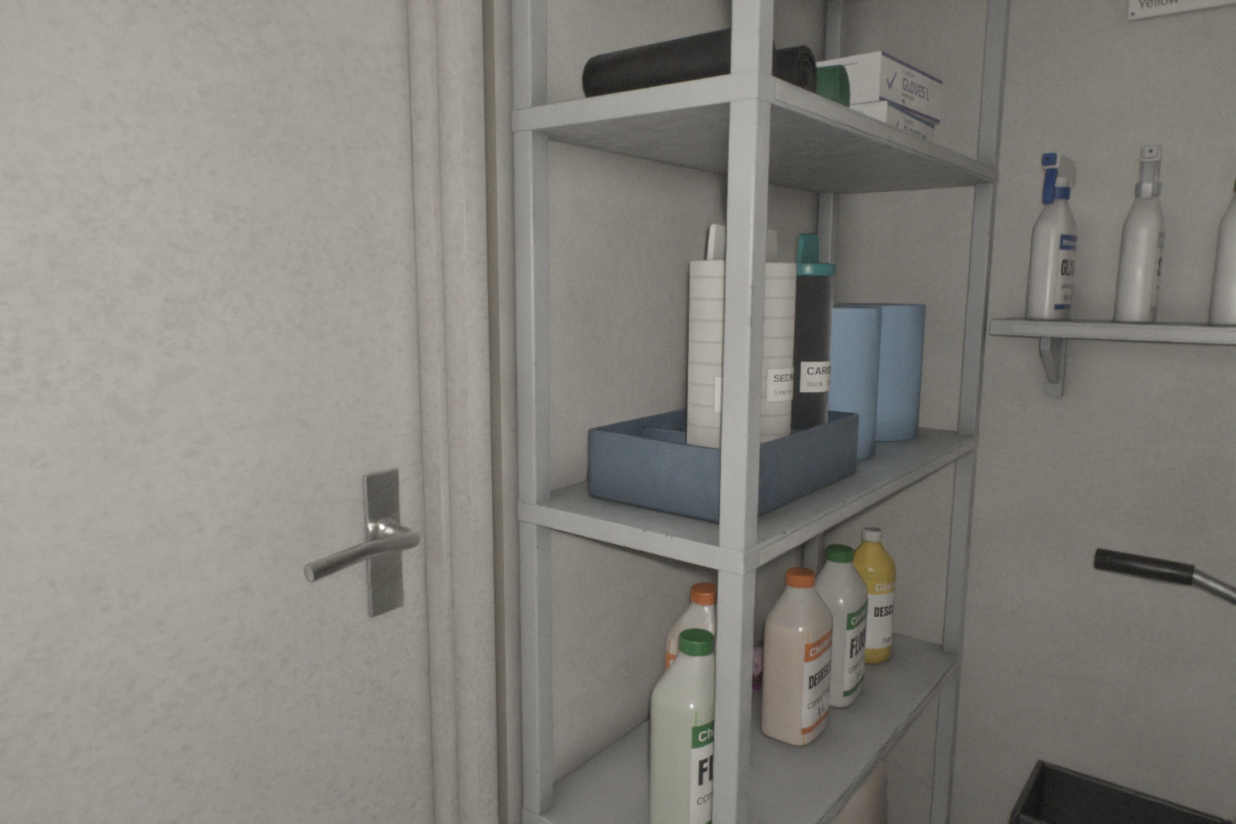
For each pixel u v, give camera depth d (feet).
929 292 4.577
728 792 2.525
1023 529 4.430
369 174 2.638
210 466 2.331
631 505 2.873
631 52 2.641
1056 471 4.297
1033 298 3.929
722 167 3.533
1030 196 4.214
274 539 2.508
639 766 3.383
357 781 2.843
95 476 2.102
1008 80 4.210
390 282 2.742
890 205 4.648
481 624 2.941
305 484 2.571
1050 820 4.269
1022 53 4.157
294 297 2.479
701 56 2.462
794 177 3.859
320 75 2.472
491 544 2.940
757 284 2.295
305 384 2.537
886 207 4.663
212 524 2.352
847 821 4.181
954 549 4.349
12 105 1.888
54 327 1.998
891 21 4.523
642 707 3.730
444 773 3.062
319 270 2.535
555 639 3.201
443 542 2.909
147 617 2.238
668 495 2.747
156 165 2.140
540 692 3.006
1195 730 4.060
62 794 2.116
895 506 4.844
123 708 2.213
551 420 3.055
